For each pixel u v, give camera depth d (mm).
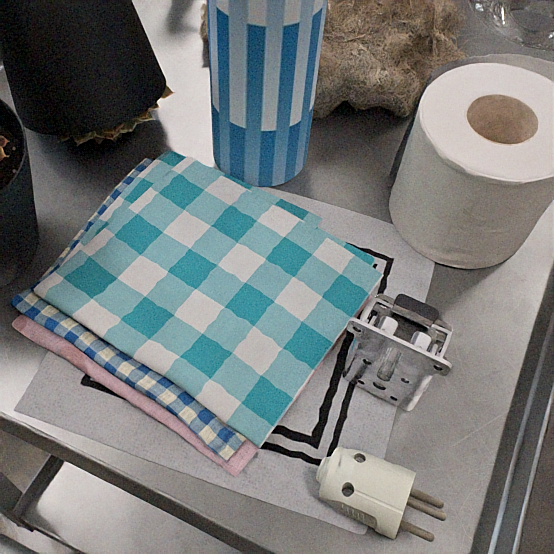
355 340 387
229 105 459
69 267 449
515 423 426
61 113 469
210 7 414
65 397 421
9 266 445
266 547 348
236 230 480
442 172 423
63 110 468
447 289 477
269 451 408
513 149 419
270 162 496
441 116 432
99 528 978
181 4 631
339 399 428
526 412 430
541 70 470
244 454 403
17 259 447
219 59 435
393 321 455
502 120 461
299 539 383
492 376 442
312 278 464
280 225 485
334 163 536
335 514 391
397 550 383
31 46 448
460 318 465
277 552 347
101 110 471
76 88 460
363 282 471
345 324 452
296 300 454
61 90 461
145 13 622
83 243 464
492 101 450
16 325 440
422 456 412
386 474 370
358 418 422
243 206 493
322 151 542
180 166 509
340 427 418
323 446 411
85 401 421
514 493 391
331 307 457
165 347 423
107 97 469
